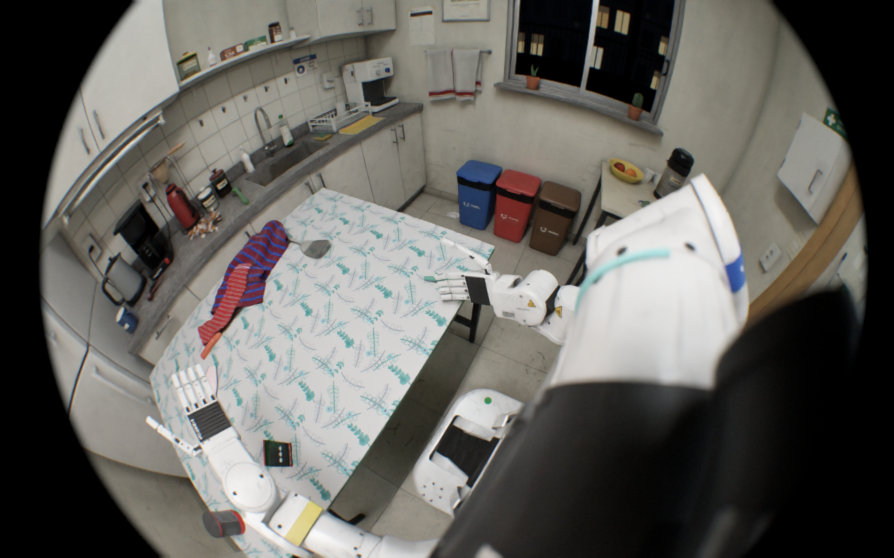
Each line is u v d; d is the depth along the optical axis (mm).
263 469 196
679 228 97
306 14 733
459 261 764
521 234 1812
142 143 419
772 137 400
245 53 602
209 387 266
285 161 1236
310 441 416
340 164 1259
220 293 640
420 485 628
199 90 591
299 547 131
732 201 827
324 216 926
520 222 1716
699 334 57
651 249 93
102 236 317
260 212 911
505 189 1570
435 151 1939
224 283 671
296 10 714
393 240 826
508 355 1324
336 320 629
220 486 267
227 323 574
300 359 549
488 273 540
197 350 515
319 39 891
